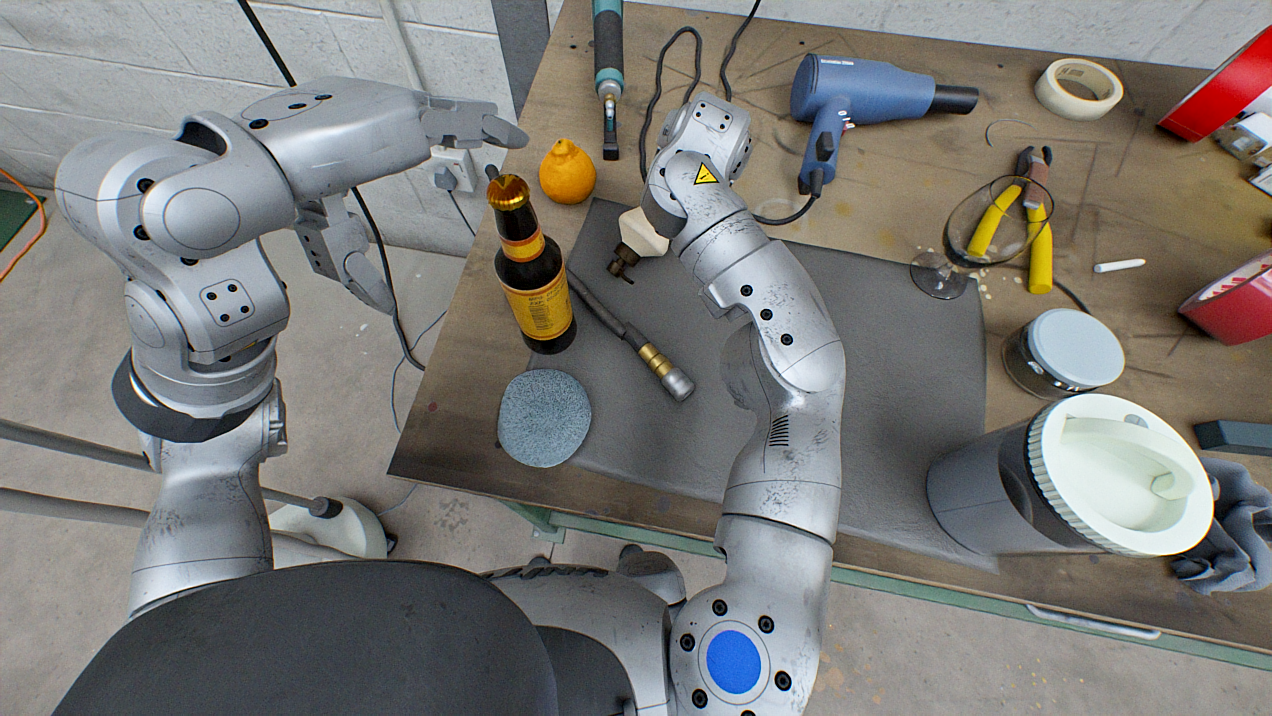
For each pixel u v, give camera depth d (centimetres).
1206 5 72.1
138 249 20.7
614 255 62.7
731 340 36.4
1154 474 37.9
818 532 28.3
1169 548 34.3
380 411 147.0
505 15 91.3
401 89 27.5
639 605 28.5
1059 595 47.2
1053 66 74.6
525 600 28.5
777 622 25.4
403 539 132.4
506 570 34.5
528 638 12.5
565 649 25.3
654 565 69.1
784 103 74.5
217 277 23.2
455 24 95.1
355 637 10.4
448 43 98.9
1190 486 34.9
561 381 55.0
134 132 22.1
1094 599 47.1
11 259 167.8
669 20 82.3
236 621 10.6
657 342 57.7
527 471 51.5
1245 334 52.9
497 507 136.0
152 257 21.2
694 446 52.6
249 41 107.4
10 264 166.0
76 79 127.6
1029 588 47.4
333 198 27.9
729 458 52.1
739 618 25.7
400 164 27.6
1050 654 123.0
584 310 59.3
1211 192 67.9
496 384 55.5
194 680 9.7
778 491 28.8
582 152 62.0
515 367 56.4
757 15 83.8
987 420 54.3
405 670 10.1
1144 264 62.9
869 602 127.2
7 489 56.1
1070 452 38.8
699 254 34.5
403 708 9.7
